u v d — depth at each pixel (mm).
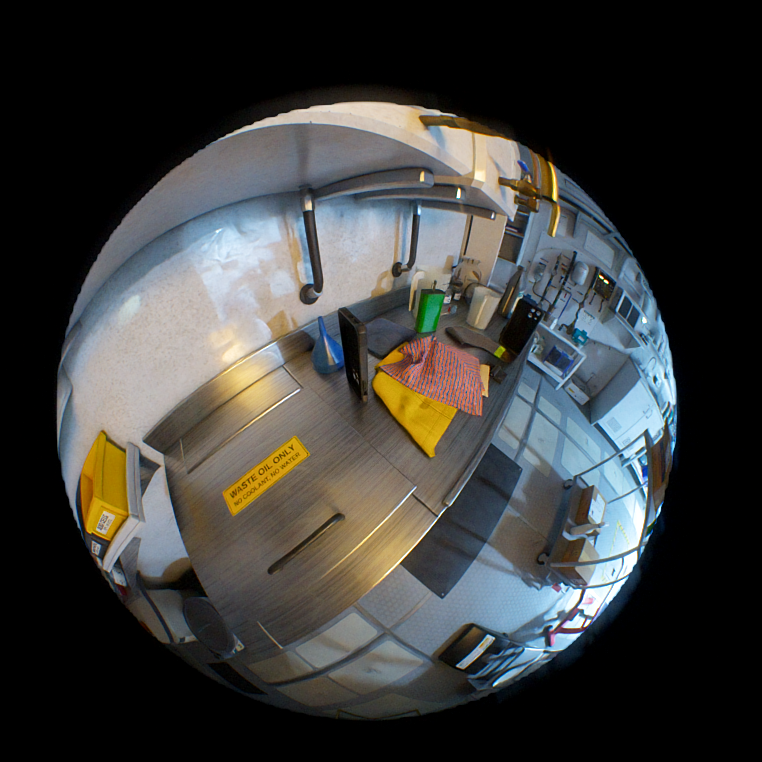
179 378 263
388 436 314
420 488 261
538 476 1010
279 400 352
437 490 258
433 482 265
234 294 259
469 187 124
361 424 329
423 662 404
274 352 393
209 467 270
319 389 380
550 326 1241
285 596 165
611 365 961
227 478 261
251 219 182
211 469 268
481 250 585
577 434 1167
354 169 113
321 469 275
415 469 279
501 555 755
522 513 882
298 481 263
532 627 360
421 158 70
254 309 308
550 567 523
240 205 149
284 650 445
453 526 898
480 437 306
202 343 267
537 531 791
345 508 241
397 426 325
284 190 159
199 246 156
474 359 405
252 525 220
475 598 629
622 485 721
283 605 157
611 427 953
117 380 148
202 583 154
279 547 205
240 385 374
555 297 1210
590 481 884
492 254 562
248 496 245
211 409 346
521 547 756
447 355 382
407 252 473
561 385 1425
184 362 256
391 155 71
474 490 1011
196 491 241
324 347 372
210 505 231
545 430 1224
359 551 212
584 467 971
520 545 765
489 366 409
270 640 119
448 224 477
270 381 400
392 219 352
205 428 327
